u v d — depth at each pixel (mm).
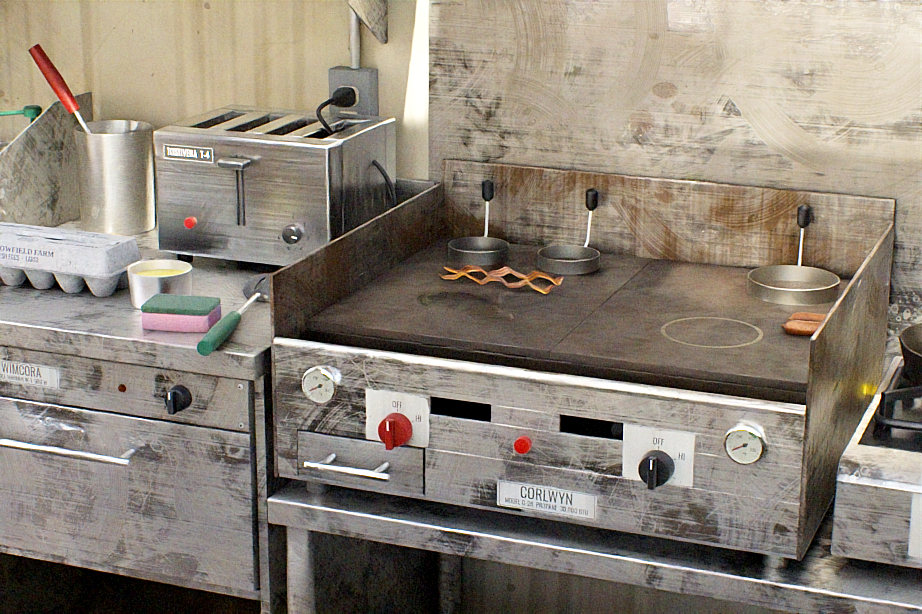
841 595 2117
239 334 2398
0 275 2605
